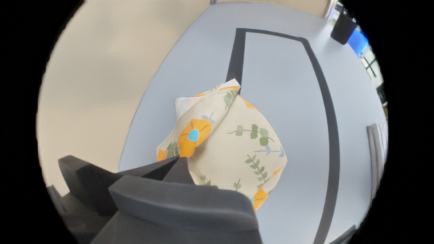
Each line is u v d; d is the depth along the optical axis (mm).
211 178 124
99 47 95
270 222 105
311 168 116
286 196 113
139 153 173
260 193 118
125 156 177
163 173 61
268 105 160
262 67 188
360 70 139
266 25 249
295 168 123
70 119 79
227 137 139
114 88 147
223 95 137
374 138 77
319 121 134
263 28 243
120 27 113
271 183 119
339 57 168
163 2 170
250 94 172
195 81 202
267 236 98
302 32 221
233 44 227
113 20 94
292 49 196
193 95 191
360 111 114
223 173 127
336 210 80
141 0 118
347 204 75
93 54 90
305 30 225
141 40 168
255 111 147
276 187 120
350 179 88
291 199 110
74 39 51
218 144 136
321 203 94
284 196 114
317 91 151
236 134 141
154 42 204
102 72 116
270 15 280
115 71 139
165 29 219
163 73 232
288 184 118
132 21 128
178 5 221
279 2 321
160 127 182
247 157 128
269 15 281
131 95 188
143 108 206
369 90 115
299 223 93
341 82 145
